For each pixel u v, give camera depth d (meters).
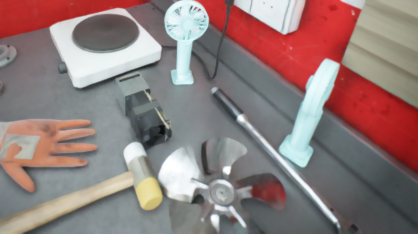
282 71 0.690
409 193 0.483
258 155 0.591
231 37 0.824
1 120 0.644
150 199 0.476
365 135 0.549
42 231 0.460
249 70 0.758
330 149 0.598
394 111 0.496
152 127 0.572
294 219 0.488
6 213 0.480
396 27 0.454
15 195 0.506
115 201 0.504
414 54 0.441
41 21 1.053
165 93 0.735
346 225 0.466
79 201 0.478
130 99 0.639
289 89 0.657
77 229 0.464
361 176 0.551
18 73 0.780
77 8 1.108
